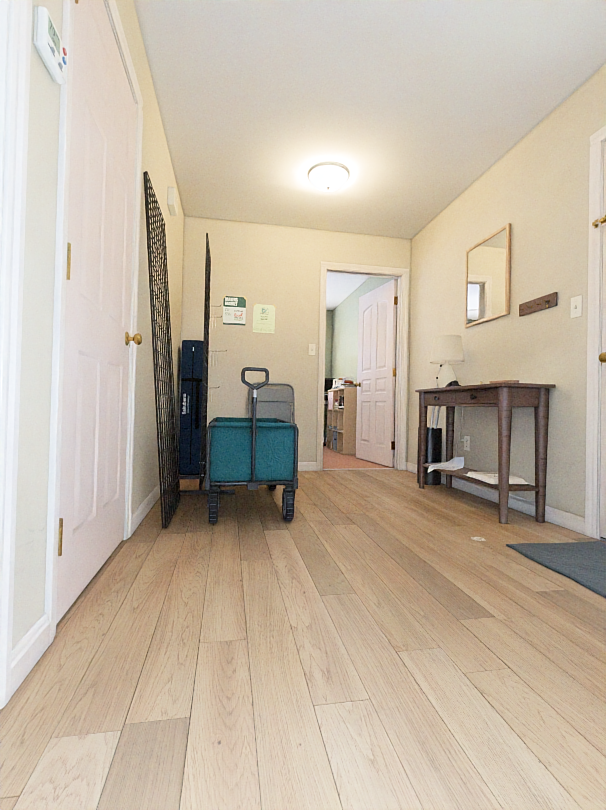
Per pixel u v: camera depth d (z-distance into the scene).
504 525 2.247
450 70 2.132
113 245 1.594
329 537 1.973
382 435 4.501
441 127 2.564
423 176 3.108
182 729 0.789
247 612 1.241
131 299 1.891
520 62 2.074
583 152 2.187
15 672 0.882
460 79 2.189
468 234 3.232
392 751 0.749
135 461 2.057
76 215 1.202
